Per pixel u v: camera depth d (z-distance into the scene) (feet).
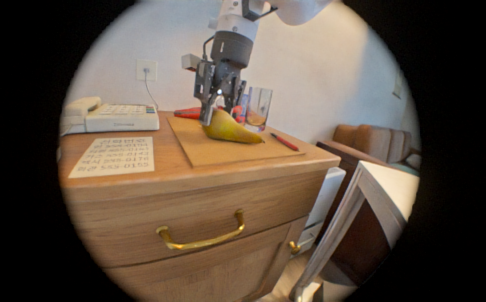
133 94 1.726
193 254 0.908
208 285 1.140
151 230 0.713
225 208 0.868
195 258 0.931
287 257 1.560
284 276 2.425
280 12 0.807
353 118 3.907
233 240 1.037
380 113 4.583
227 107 1.146
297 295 1.773
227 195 0.837
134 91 1.719
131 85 1.681
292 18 0.836
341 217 1.423
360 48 3.069
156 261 0.812
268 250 1.334
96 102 1.188
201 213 0.807
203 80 0.817
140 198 0.630
